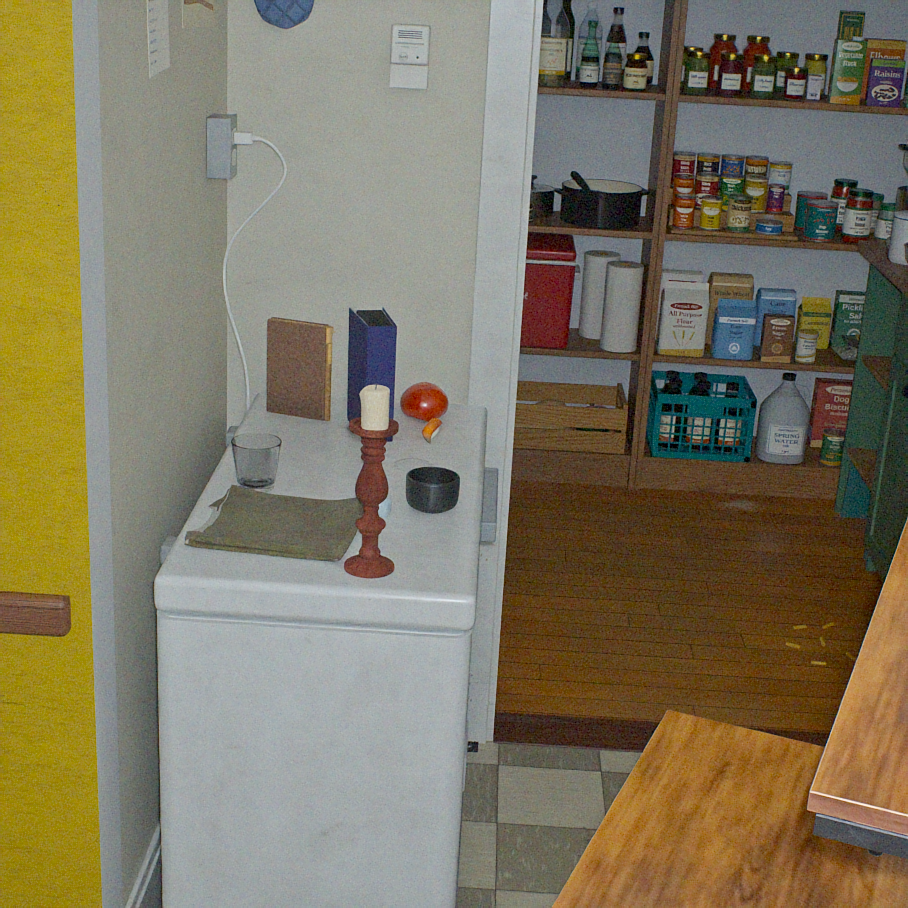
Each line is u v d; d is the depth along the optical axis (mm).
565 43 4542
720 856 1621
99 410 2125
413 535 2363
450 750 2245
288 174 2997
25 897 2322
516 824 3099
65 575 2132
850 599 4252
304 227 3032
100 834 2282
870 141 4873
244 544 2255
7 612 2095
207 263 2854
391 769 2258
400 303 3077
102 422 2145
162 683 2232
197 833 2311
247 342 3118
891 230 4687
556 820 3121
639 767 1787
